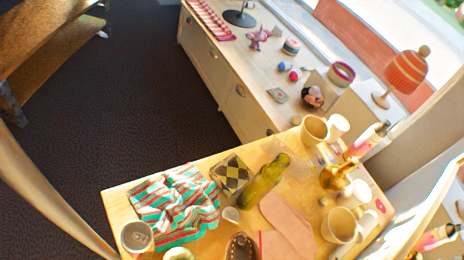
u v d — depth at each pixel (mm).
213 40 1595
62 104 1500
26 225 1004
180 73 1976
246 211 588
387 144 1444
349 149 761
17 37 1181
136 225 367
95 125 1482
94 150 1379
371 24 2873
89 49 1887
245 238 531
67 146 1339
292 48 1685
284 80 1525
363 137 701
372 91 1196
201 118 1748
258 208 599
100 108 1569
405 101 2731
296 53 1730
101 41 1985
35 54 1493
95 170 1309
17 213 1020
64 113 1465
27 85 1321
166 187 557
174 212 501
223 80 1610
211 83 1788
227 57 1513
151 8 2522
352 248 595
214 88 1767
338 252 542
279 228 574
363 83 1216
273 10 2123
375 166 1546
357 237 578
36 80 1364
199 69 1889
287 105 1384
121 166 1372
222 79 1618
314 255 551
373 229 647
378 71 2966
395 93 2830
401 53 953
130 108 1637
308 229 589
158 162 1455
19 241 945
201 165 639
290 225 587
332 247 585
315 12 3576
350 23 3115
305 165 729
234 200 598
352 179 716
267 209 600
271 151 727
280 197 631
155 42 2151
